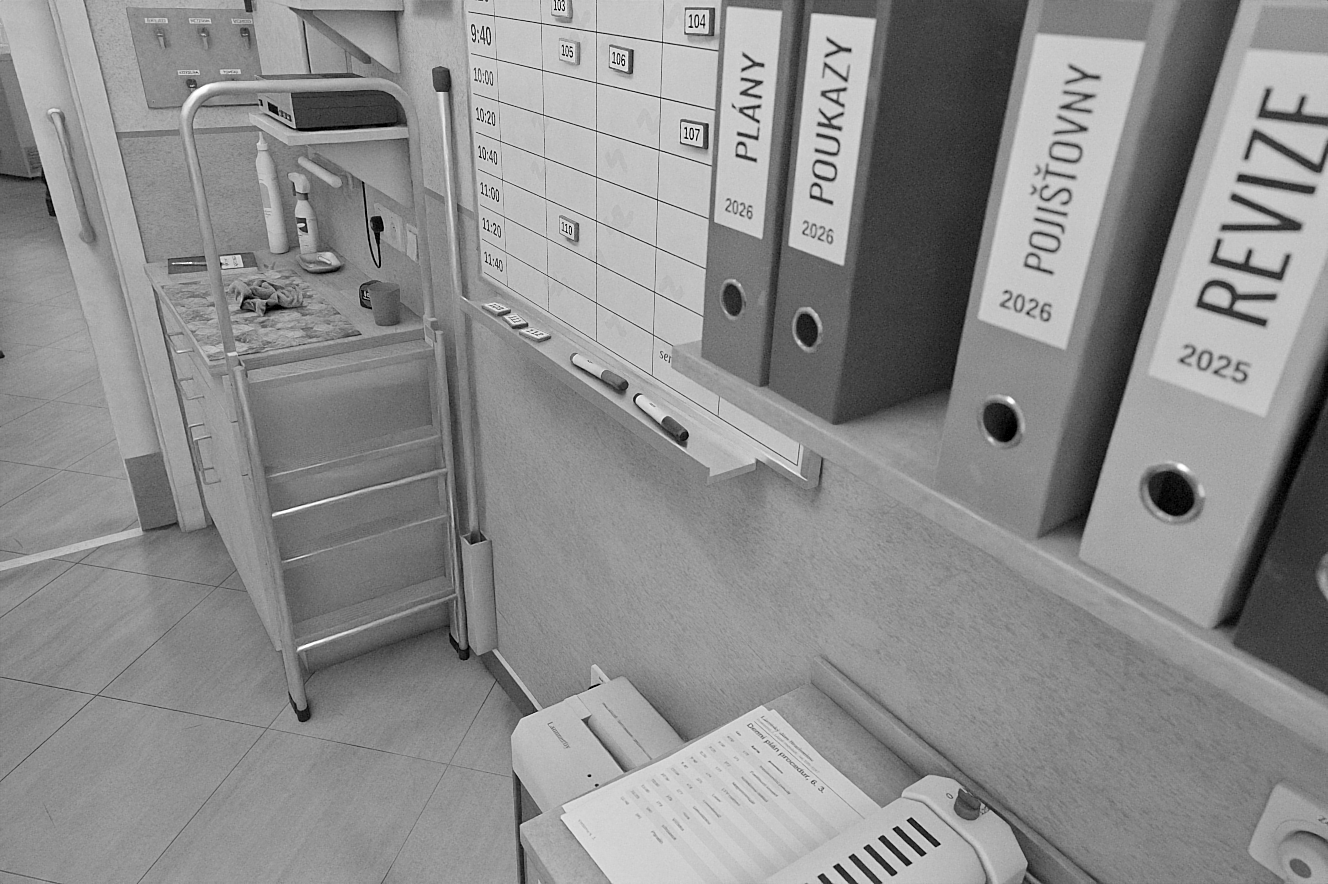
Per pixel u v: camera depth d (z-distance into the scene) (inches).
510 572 84.15
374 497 89.72
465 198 72.76
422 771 83.03
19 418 141.20
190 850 75.44
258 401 79.79
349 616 88.40
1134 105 17.93
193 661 94.93
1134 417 19.62
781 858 38.79
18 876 73.21
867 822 37.50
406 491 91.43
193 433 105.84
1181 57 17.73
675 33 45.21
